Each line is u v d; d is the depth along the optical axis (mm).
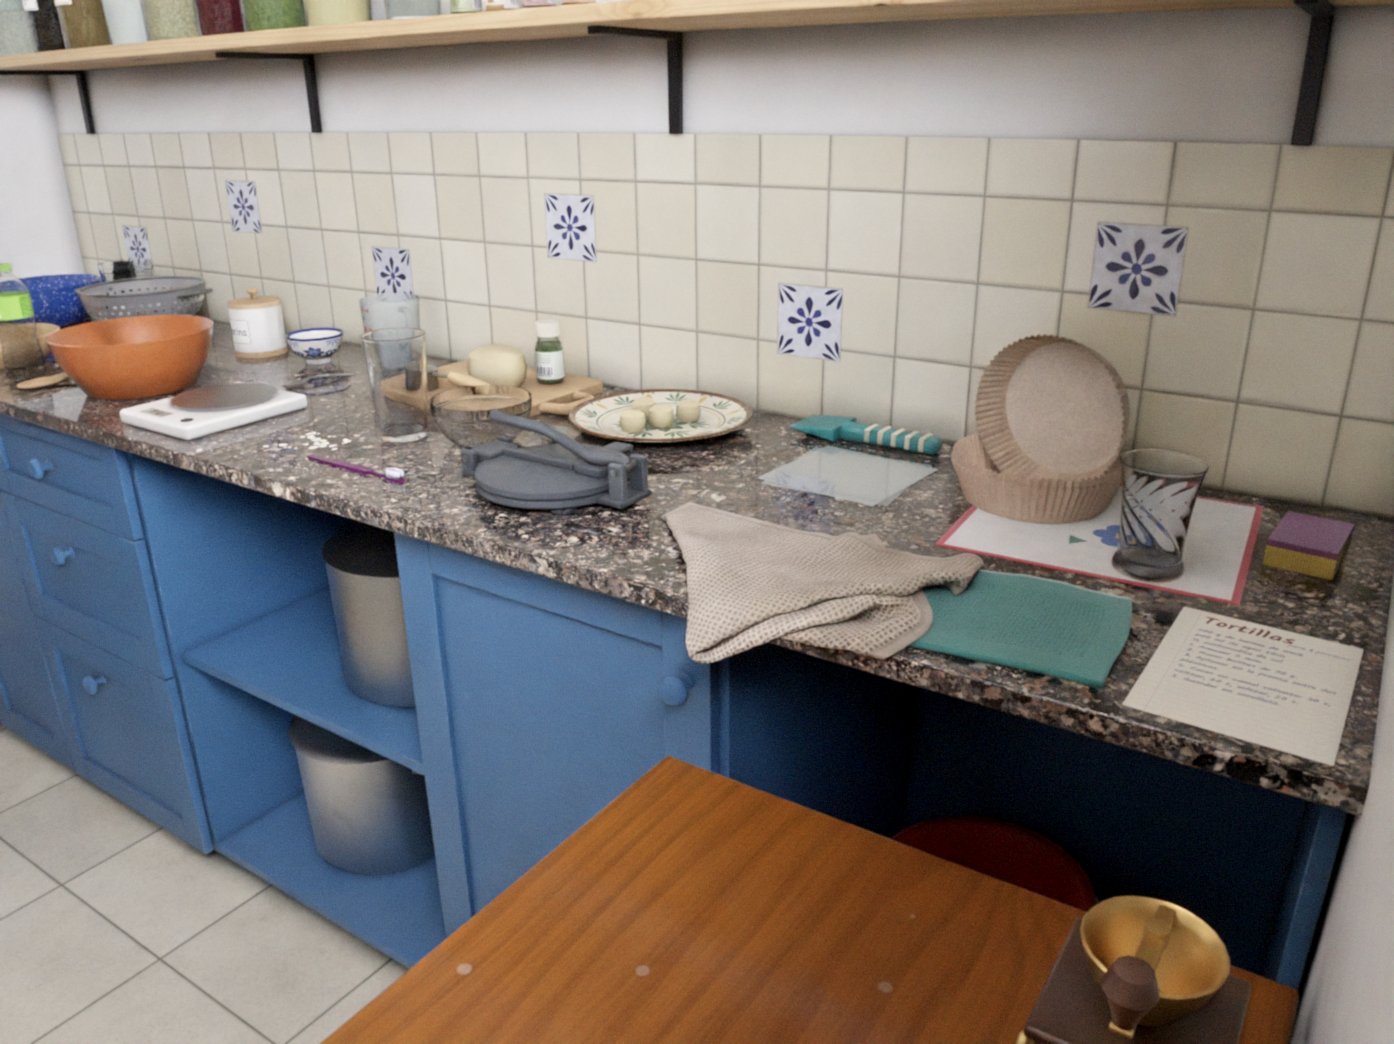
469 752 1370
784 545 1106
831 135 1424
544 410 1609
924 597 992
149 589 1731
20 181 2440
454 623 1303
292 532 1935
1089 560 1088
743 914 815
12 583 2036
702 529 1156
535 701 1263
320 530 1987
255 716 1944
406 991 744
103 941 1815
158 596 1747
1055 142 1266
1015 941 784
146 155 2305
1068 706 832
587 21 1303
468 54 1725
